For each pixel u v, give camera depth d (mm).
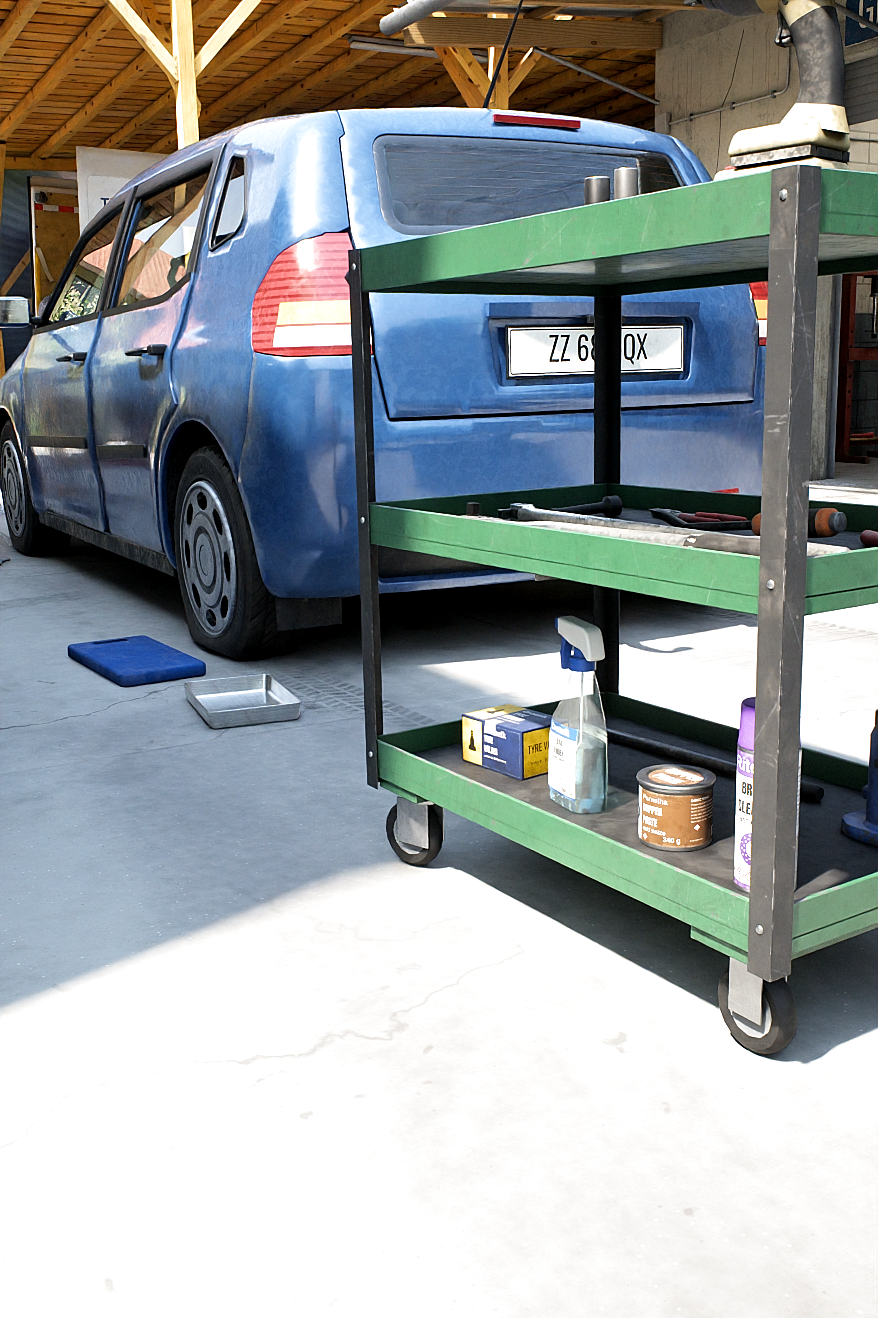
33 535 5342
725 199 1168
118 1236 1088
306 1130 1236
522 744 1757
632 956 1588
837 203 1129
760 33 8146
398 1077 1326
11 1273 1046
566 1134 1220
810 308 1128
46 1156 1204
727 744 1890
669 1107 1260
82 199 10147
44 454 4897
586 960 1580
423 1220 1100
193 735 2631
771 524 1170
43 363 4764
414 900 1774
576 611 3908
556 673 3103
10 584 4702
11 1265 1055
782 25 1246
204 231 3419
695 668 3122
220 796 2239
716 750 1888
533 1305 996
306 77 11080
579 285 1941
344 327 2895
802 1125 1225
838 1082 1298
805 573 1181
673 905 1358
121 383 3871
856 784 1699
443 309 2949
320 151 3007
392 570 3106
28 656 3439
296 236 2939
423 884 1829
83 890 1836
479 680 3050
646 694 2880
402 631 3661
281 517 2996
